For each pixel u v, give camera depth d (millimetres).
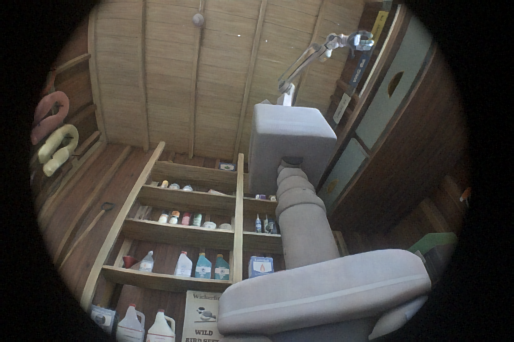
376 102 718
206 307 1148
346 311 275
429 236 585
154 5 1735
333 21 1894
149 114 2362
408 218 1144
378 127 696
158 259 1569
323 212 608
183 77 2152
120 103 2260
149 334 940
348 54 2080
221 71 2141
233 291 386
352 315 283
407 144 688
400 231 1187
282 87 1361
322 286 311
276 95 2315
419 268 299
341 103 1968
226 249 1646
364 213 963
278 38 1981
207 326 1051
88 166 2125
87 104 2082
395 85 624
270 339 402
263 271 1381
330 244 509
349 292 286
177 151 2667
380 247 1106
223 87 2238
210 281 1172
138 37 1817
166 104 2309
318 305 293
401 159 736
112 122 2384
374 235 1174
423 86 543
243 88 2264
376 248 1368
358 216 977
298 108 935
